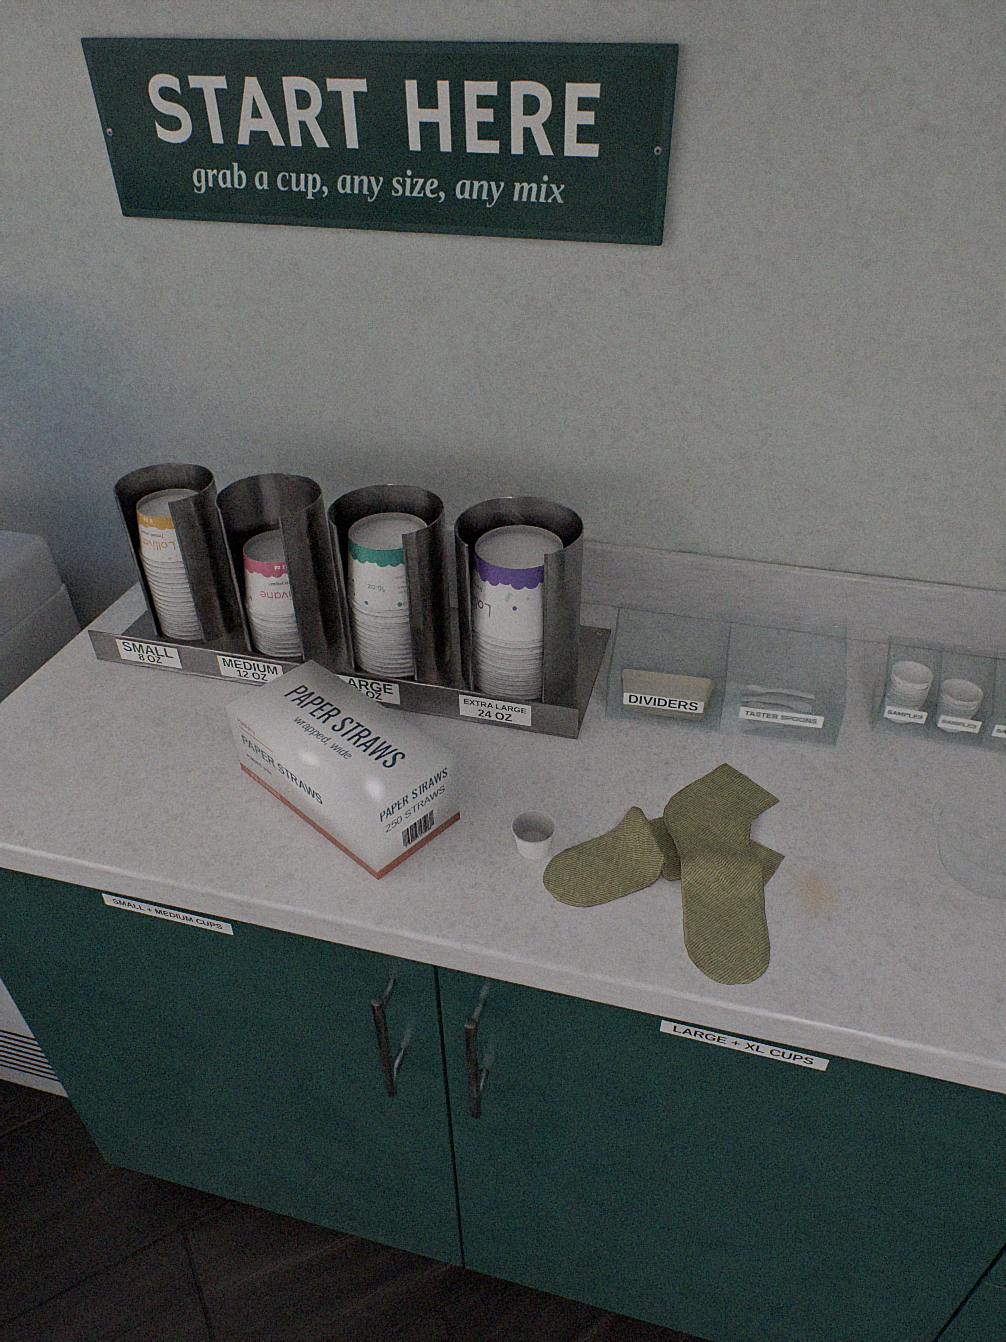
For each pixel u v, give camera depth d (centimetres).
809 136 90.7
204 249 113.3
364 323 113.6
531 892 86.8
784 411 106.9
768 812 95.0
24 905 102.8
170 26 99.5
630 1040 88.2
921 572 114.3
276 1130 121.1
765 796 96.5
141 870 89.1
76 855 90.7
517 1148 107.0
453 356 113.2
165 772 100.2
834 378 103.4
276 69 98.1
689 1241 109.7
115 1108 130.6
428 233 105.4
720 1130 93.6
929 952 81.3
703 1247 109.7
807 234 95.7
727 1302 116.9
